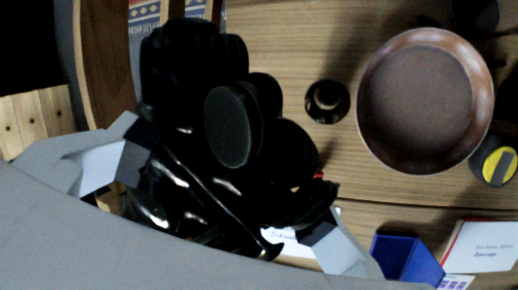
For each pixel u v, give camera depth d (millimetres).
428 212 275
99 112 238
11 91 1356
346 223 323
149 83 69
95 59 225
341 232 88
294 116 296
